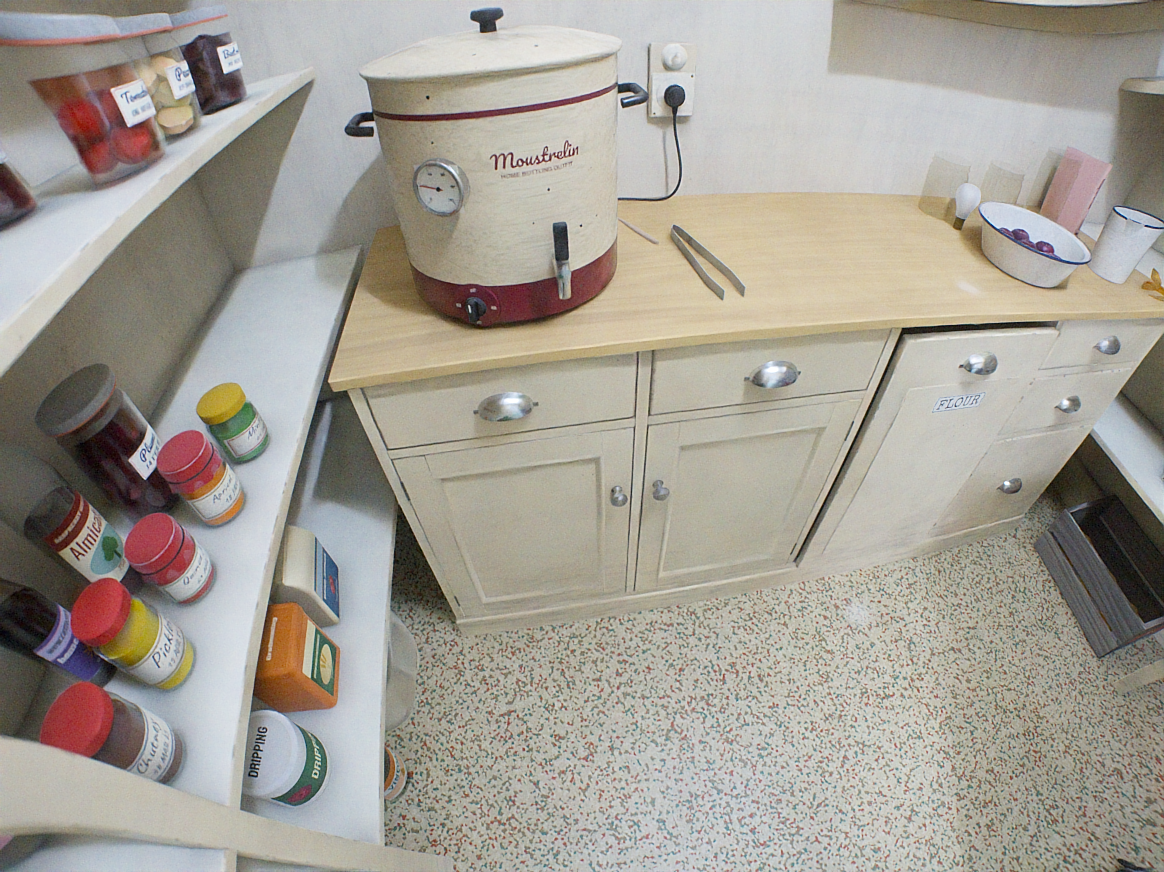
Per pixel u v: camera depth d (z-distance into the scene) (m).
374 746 0.783
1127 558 1.291
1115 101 0.950
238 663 0.474
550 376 0.781
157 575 0.463
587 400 0.827
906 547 1.410
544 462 0.918
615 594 1.328
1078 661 1.192
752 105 0.953
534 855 1.024
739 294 0.814
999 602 1.348
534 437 0.874
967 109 0.964
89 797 0.244
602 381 0.803
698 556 1.257
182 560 0.482
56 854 0.339
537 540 1.105
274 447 0.670
